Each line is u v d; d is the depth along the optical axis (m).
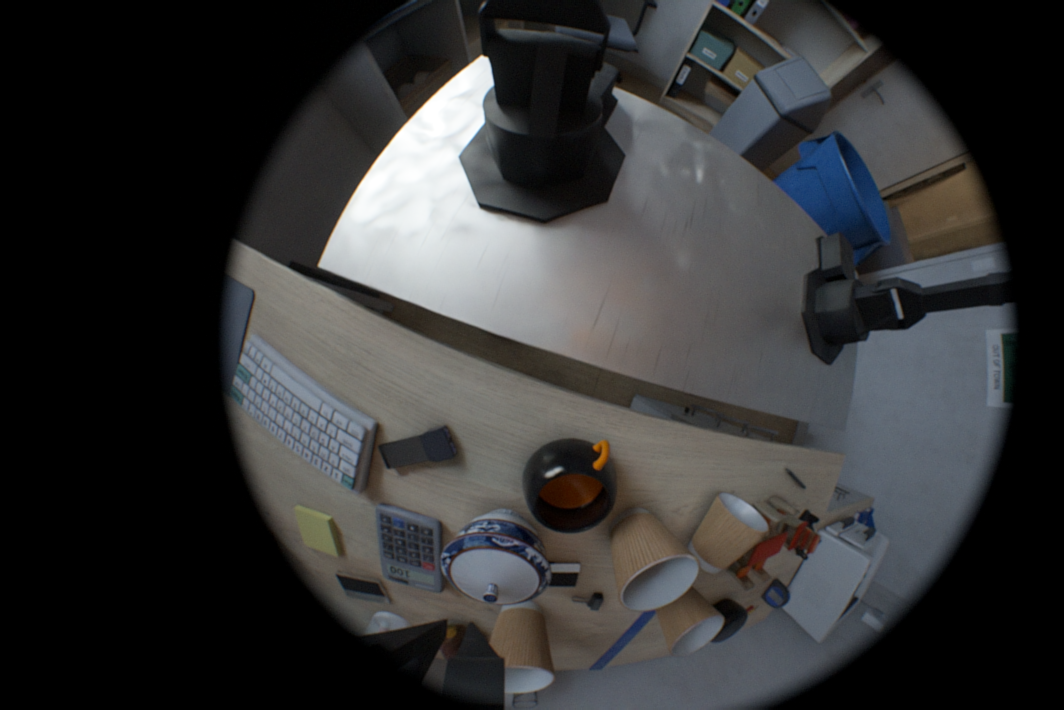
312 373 0.161
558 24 0.078
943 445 0.493
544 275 0.224
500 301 0.211
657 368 0.254
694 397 1.141
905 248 1.134
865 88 0.556
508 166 0.183
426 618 0.166
